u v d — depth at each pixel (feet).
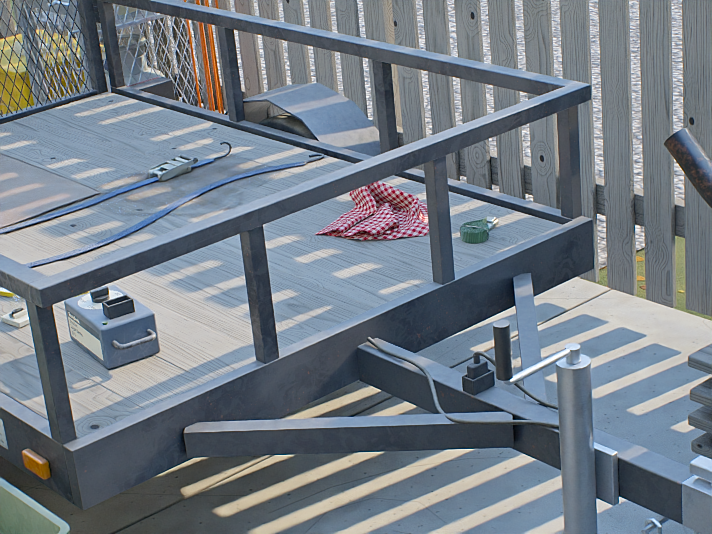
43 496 11.441
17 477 11.738
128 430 8.699
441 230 9.942
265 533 10.698
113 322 9.404
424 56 11.554
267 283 9.103
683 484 7.849
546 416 8.654
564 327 13.245
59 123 14.379
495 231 10.934
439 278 10.078
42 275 8.259
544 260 10.666
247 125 13.659
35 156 13.508
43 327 8.294
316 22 15.456
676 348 12.692
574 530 8.307
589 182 13.280
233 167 12.740
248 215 8.874
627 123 12.735
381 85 12.052
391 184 12.021
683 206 12.646
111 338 9.387
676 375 12.262
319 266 10.644
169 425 8.880
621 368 12.458
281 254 10.908
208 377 9.232
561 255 10.770
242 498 11.153
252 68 16.554
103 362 9.470
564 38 12.967
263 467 11.532
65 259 11.228
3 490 8.491
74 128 14.189
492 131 10.011
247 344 9.626
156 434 8.835
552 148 13.490
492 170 14.261
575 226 10.798
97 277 8.307
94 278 8.296
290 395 9.432
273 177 12.441
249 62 16.561
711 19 11.755
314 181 9.230
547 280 10.736
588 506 8.249
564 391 8.003
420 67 11.619
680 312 13.306
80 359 9.638
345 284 10.318
